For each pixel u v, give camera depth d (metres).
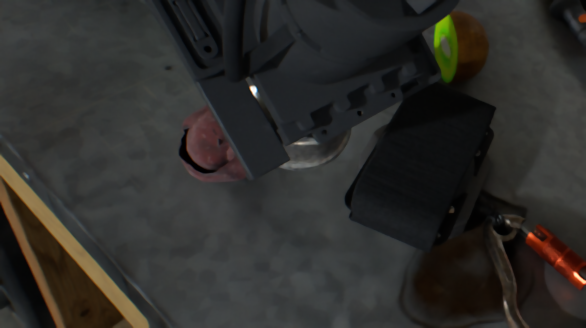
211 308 0.415
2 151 0.467
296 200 0.475
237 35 0.297
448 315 0.449
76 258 0.574
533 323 0.462
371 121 0.534
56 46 0.503
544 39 0.646
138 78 0.504
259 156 0.343
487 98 0.580
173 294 0.414
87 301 0.969
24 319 1.109
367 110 0.354
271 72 0.327
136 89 0.498
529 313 0.466
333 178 0.493
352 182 0.495
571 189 0.542
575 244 0.511
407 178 0.456
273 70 0.327
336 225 0.470
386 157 0.462
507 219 0.490
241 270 0.434
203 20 0.331
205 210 0.453
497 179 0.530
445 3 0.259
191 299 0.415
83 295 0.953
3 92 0.469
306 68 0.313
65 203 0.432
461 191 0.480
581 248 0.510
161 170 0.463
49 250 0.846
